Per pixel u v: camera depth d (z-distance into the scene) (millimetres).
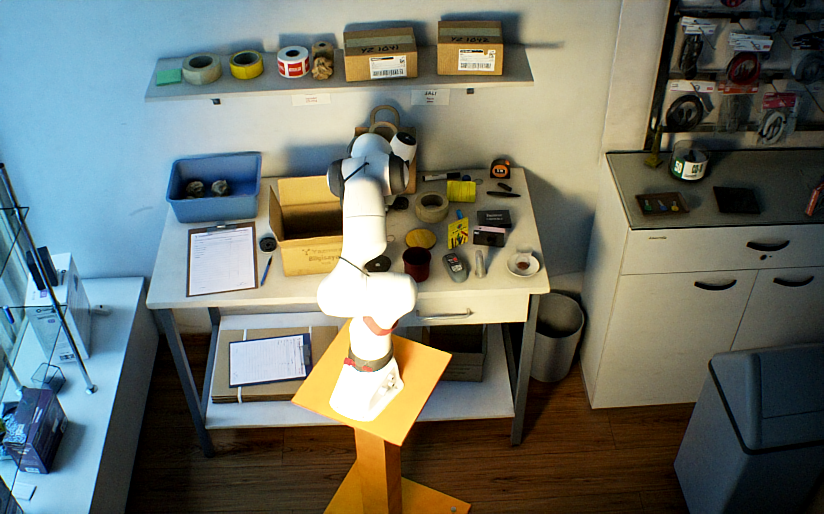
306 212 2820
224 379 3256
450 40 2595
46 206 3168
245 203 2878
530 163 3134
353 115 2962
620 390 3322
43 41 2699
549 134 3049
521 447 3314
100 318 3266
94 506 2740
